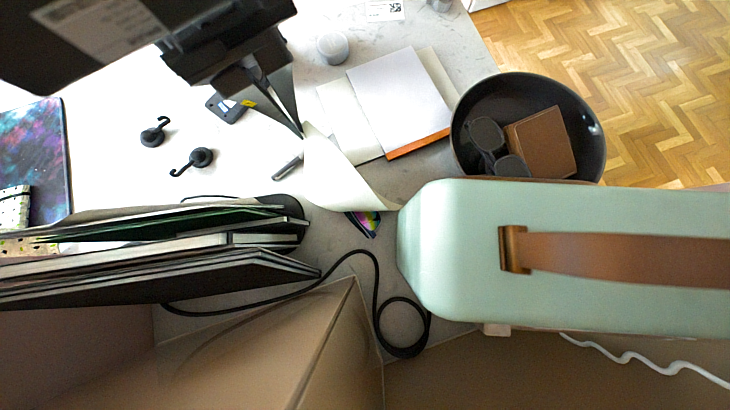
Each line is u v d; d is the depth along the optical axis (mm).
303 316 176
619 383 159
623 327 107
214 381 109
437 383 218
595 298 109
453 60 383
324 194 268
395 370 261
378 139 337
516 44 1468
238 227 228
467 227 117
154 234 228
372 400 177
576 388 166
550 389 172
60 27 52
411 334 290
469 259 114
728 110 1334
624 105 1354
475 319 109
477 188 122
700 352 161
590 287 110
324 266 311
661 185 1239
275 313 229
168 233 235
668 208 118
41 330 205
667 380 150
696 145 1288
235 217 204
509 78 302
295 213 320
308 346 112
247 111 368
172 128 363
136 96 378
